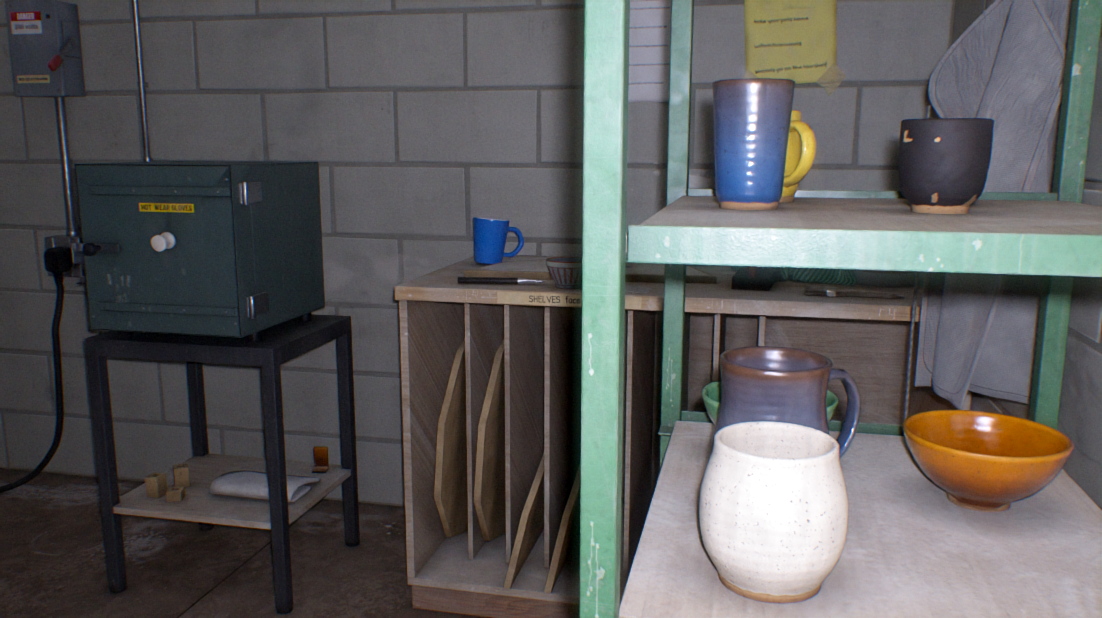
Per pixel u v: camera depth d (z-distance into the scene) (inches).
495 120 94.06
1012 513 33.20
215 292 74.73
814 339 90.25
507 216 95.62
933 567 28.94
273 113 99.48
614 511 23.69
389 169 97.66
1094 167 46.68
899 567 28.94
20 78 101.49
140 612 80.92
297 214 83.23
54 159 106.84
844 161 87.13
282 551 79.59
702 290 72.60
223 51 99.50
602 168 22.13
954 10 82.69
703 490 27.54
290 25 97.23
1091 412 45.71
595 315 22.84
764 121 32.02
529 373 86.57
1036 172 50.94
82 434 112.99
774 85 31.77
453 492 82.09
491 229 86.26
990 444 35.95
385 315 100.80
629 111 90.80
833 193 41.38
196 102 101.34
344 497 93.48
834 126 86.76
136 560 91.02
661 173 91.23
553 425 81.06
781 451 29.19
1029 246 21.13
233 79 99.81
